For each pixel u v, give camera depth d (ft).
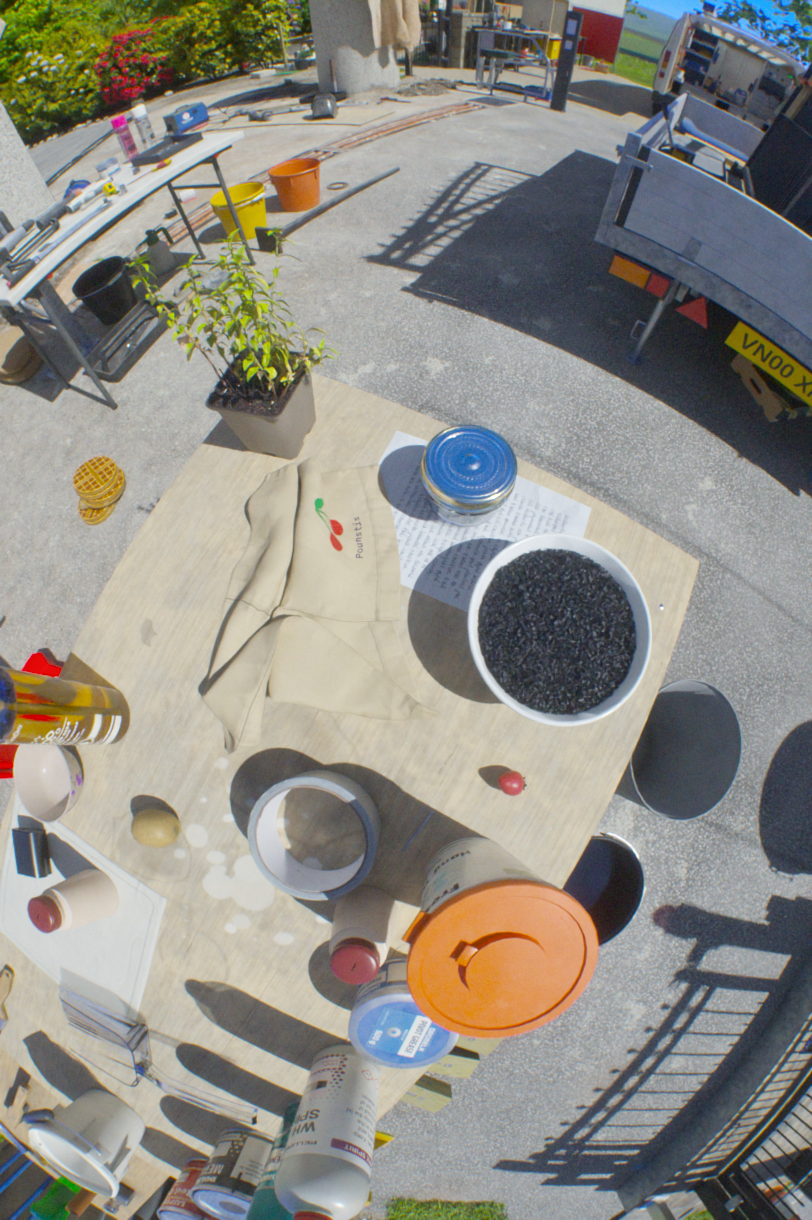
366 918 1.030
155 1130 0.863
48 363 4.452
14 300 2.529
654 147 3.475
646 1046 2.924
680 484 4.493
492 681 1.172
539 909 0.723
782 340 3.026
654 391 4.835
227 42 10.188
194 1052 1.036
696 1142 2.006
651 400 4.794
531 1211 2.048
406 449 1.600
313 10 5.195
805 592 4.170
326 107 7.401
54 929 0.864
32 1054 0.915
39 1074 0.876
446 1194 2.285
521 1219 1.984
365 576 1.469
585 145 7.450
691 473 4.534
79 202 2.809
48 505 4.547
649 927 3.350
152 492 4.523
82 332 4.956
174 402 4.844
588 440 4.616
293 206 5.881
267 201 6.238
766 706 3.862
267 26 9.222
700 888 3.420
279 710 1.381
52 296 4.057
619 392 4.810
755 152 3.413
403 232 5.715
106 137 10.246
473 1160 2.513
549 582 1.269
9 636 4.129
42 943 1.116
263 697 1.285
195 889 1.228
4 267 2.502
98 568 4.312
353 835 1.285
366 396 1.667
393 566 1.482
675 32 4.634
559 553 1.294
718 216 2.342
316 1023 1.103
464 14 7.598
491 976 0.671
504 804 1.304
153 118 10.540
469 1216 2.066
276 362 1.157
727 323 5.328
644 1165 2.188
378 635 1.427
